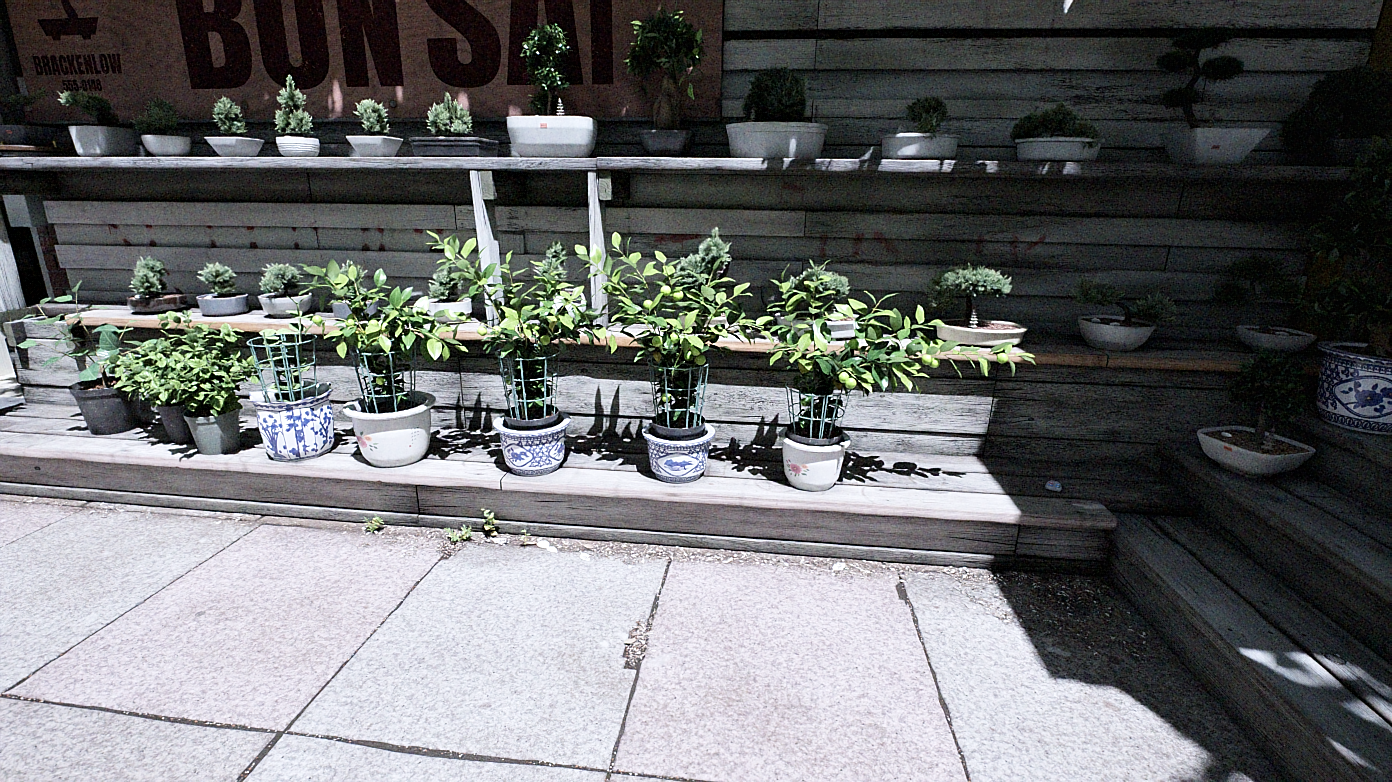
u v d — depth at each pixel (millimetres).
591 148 2104
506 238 2378
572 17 2109
